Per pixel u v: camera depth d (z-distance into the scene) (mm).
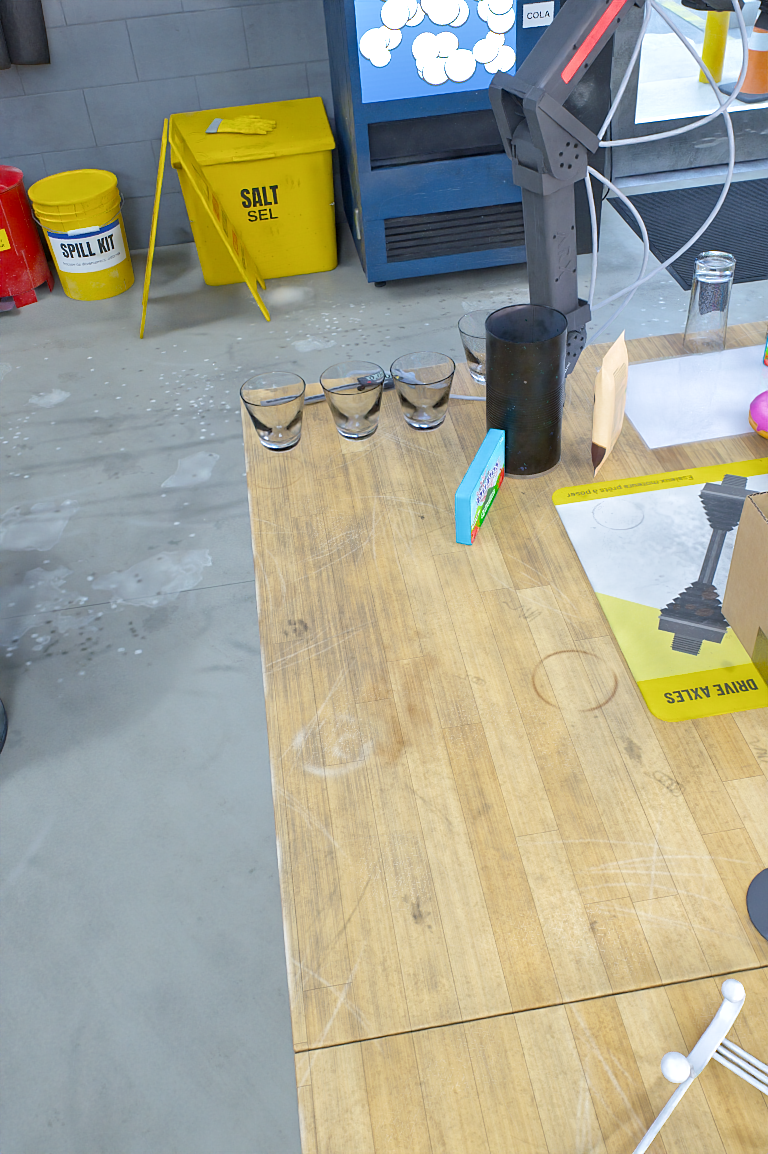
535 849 918
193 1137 1512
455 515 1219
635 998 810
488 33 2986
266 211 3545
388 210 3283
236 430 2965
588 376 1524
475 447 1404
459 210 3329
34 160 3738
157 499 2735
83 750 2091
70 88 3602
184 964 1720
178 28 3532
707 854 902
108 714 2161
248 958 1720
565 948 845
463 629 1137
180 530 2625
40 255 3684
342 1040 802
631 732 1011
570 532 1248
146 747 2085
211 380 3194
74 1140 1520
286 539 1281
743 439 1374
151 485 2786
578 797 957
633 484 1312
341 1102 766
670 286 3455
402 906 885
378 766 1001
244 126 3484
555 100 1167
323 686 1087
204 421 3015
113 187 3515
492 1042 791
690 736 1002
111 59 3563
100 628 2366
